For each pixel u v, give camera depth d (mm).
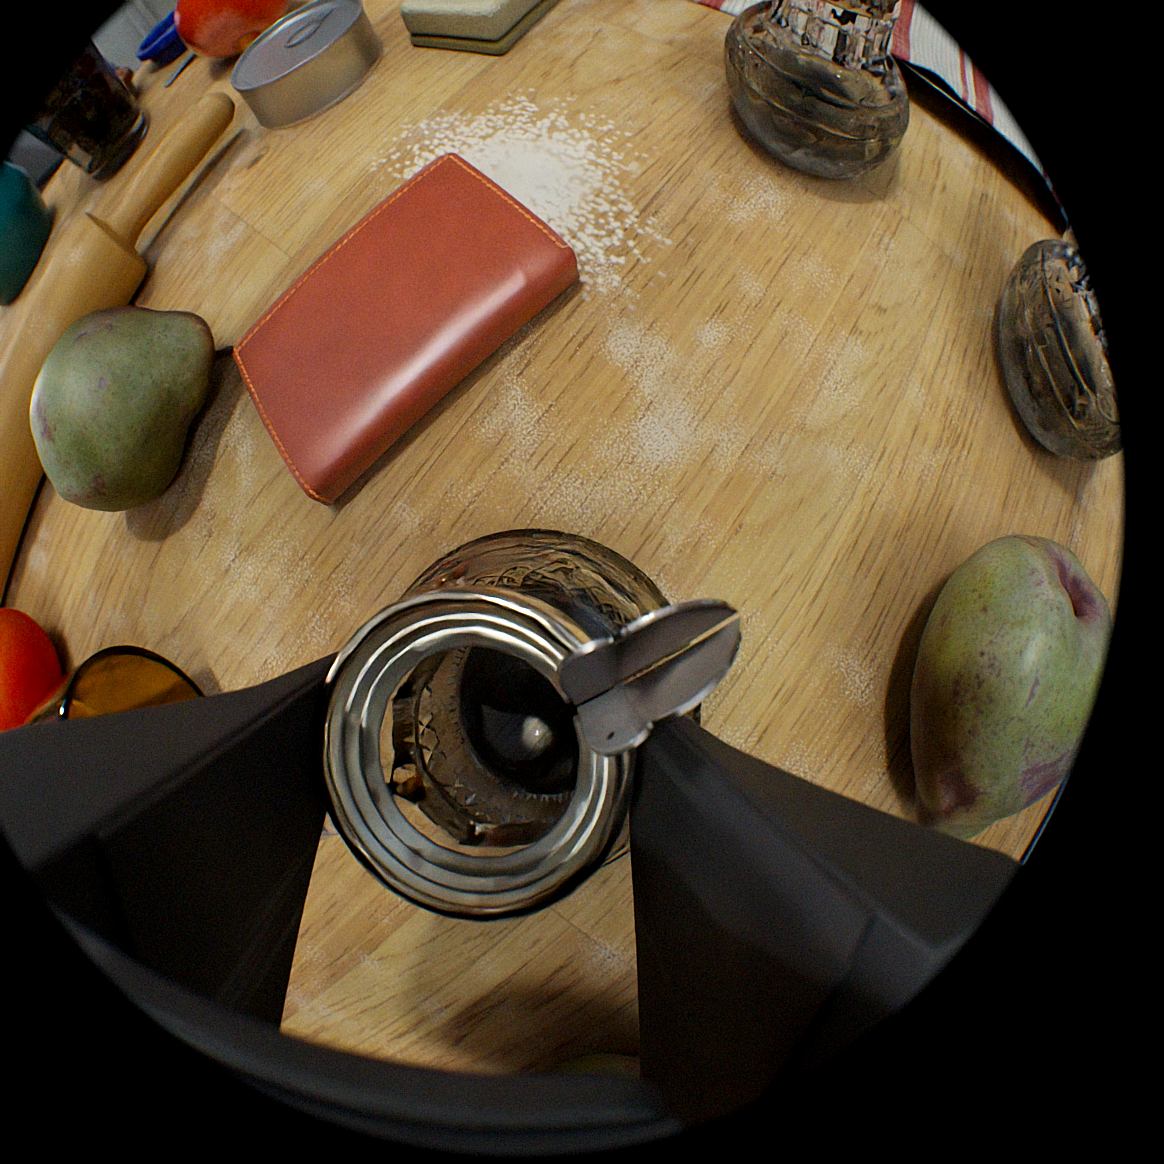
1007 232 151
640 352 171
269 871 56
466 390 179
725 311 168
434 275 169
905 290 157
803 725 140
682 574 156
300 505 183
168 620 186
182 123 197
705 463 160
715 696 147
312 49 203
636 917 72
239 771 50
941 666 98
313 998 145
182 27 210
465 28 201
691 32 199
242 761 51
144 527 197
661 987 57
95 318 146
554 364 175
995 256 151
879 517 146
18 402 179
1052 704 67
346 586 174
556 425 171
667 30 202
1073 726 63
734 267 171
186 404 173
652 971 61
